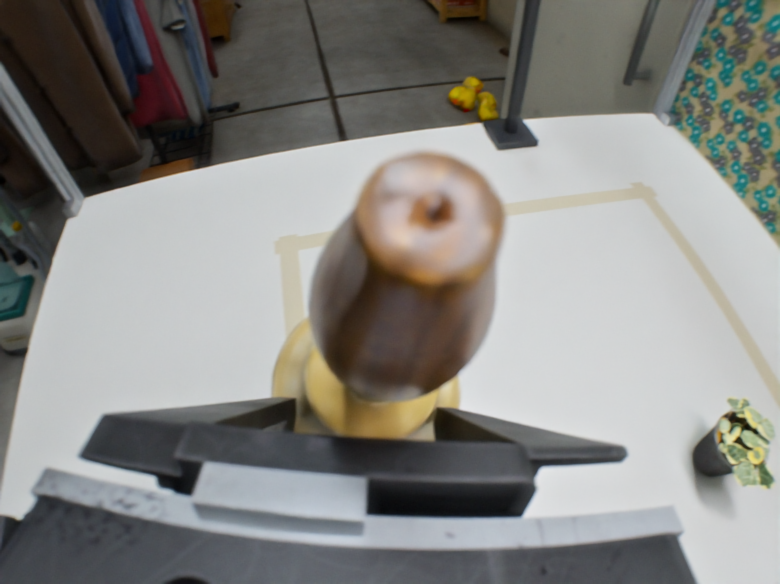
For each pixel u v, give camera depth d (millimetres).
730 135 487
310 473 56
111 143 927
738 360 363
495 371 375
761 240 454
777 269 426
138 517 51
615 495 306
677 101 570
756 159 454
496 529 55
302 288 436
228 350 398
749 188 477
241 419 89
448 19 2940
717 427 280
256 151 2021
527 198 499
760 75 416
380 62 2514
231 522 53
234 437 60
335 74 2443
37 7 653
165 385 379
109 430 63
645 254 445
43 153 454
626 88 834
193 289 441
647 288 419
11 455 336
